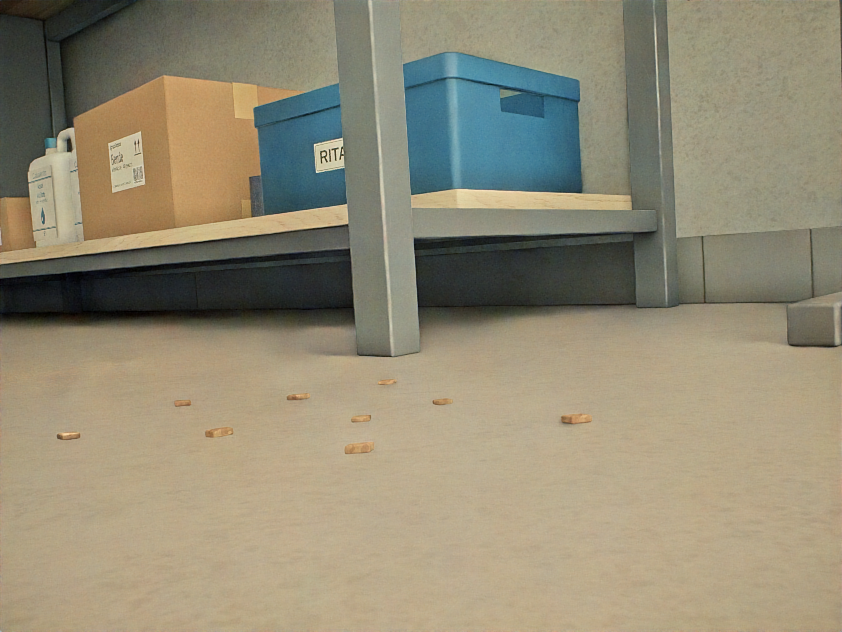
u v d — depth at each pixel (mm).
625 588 210
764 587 205
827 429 370
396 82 767
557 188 1154
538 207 1028
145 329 1442
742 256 1173
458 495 302
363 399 534
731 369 564
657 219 1171
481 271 1494
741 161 1173
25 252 1699
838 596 197
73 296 2462
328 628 197
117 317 2002
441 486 316
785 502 271
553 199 1053
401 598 212
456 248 1542
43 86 2408
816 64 1095
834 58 1080
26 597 229
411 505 293
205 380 683
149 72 2207
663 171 1164
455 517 277
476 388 551
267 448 403
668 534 247
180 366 803
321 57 1746
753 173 1163
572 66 1343
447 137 998
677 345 721
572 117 1182
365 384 602
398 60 769
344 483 329
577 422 416
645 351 693
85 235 1634
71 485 354
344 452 384
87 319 1995
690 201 1229
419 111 1024
